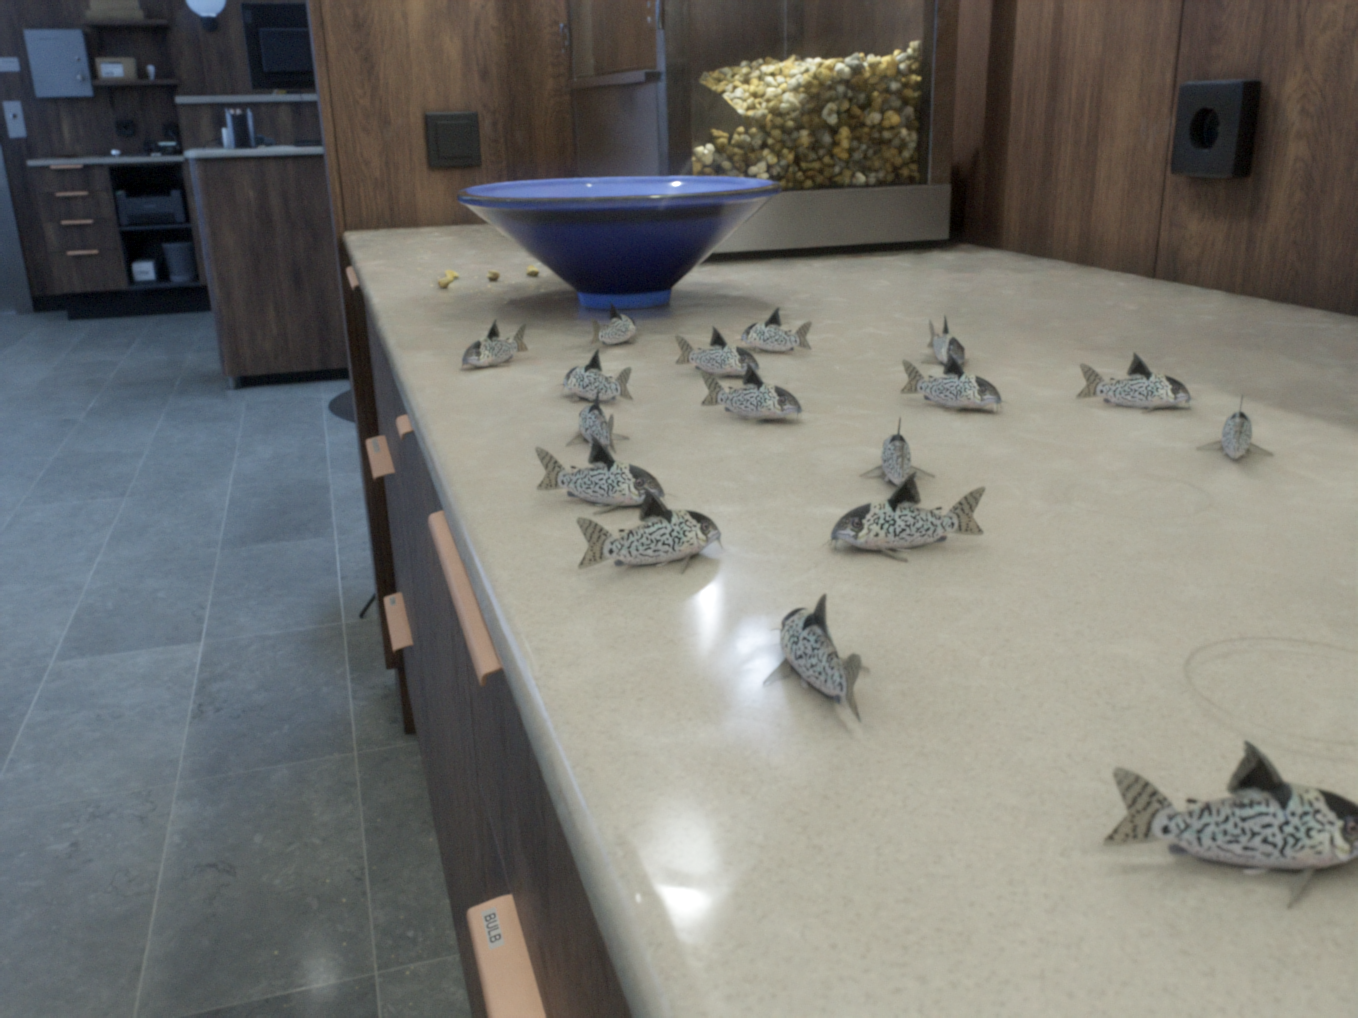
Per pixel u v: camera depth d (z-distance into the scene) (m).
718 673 0.381
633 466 0.538
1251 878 0.275
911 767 0.324
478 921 0.703
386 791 2.004
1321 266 0.989
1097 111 1.241
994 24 1.403
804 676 0.372
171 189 7.052
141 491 3.659
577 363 0.853
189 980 1.575
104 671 2.466
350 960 1.605
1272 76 1.015
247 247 4.834
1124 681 0.369
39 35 6.681
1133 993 0.241
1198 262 1.126
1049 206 1.341
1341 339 0.873
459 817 1.113
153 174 7.123
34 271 7.107
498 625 0.431
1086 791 0.311
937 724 0.346
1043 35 1.315
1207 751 0.329
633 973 0.257
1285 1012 0.235
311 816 1.938
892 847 0.290
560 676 0.381
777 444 0.637
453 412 0.721
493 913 0.706
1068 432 0.647
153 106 7.032
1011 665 0.381
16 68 6.765
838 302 1.089
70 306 6.837
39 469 3.918
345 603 2.782
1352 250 0.957
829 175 1.404
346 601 2.793
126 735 2.207
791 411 0.674
